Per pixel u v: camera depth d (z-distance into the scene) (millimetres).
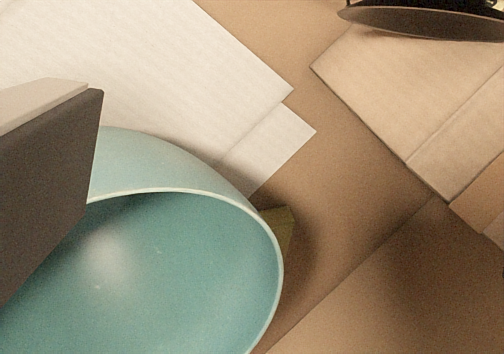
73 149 76
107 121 448
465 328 552
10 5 388
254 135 508
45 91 76
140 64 441
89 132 81
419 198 632
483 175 451
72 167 76
